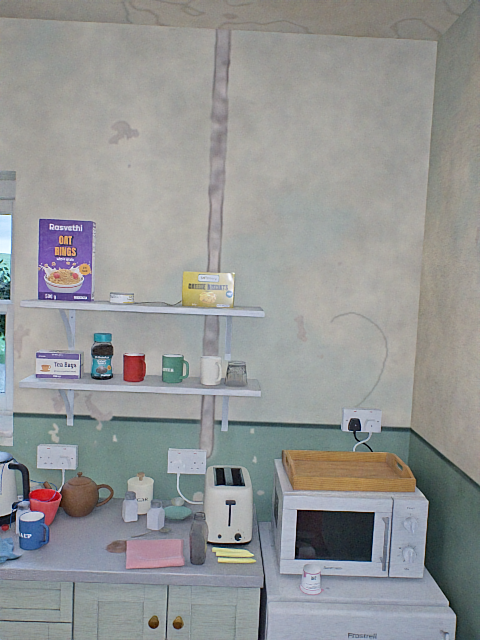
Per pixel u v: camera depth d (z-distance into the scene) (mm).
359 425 2163
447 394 1873
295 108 2116
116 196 2131
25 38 2077
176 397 2199
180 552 1796
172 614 1725
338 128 2126
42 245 2023
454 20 1937
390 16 1928
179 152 2122
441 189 2003
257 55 2098
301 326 2185
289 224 2152
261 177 2135
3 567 1675
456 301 1832
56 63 2086
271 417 2213
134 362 2023
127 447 2211
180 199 2136
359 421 2162
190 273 2042
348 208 2151
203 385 2031
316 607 1649
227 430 2211
